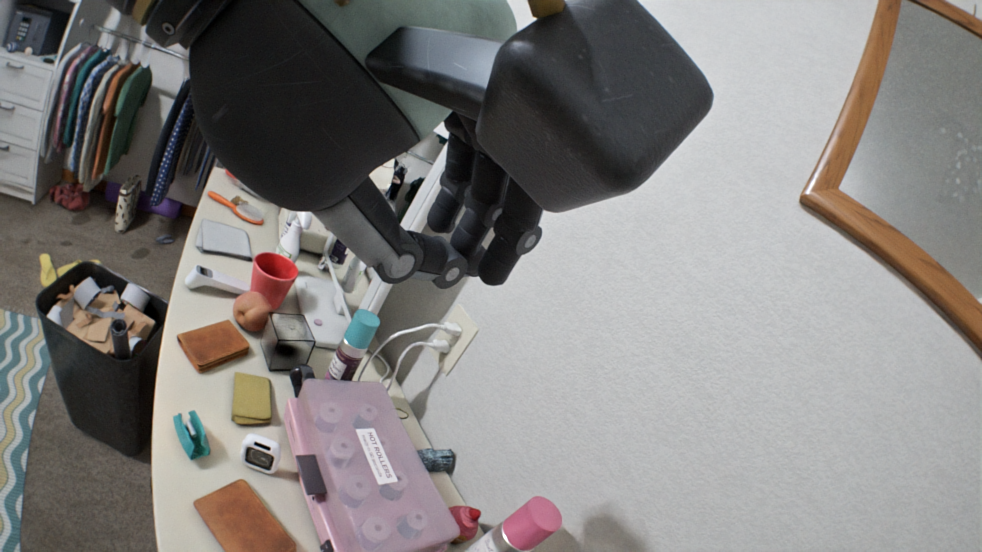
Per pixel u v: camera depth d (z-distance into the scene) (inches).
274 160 2.68
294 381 21.60
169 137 50.88
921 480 6.41
